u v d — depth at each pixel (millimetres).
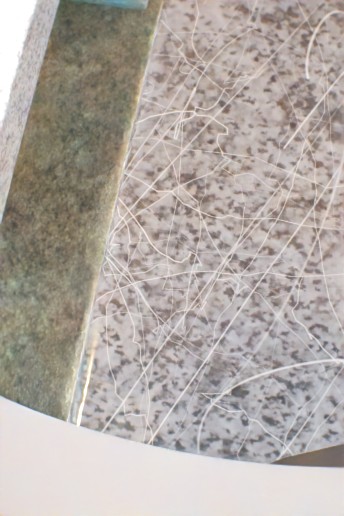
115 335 182
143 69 968
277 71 188
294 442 176
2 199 536
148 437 178
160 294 182
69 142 962
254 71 188
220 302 181
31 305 938
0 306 941
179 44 190
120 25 978
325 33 188
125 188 187
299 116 186
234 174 185
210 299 181
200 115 188
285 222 183
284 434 176
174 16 192
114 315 183
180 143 187
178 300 182
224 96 188
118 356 181
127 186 187
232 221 184
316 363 178
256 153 185
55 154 961
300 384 177
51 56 980
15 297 941
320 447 175
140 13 979
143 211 185
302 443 176
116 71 970
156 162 187
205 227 184
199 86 189
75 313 933
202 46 190
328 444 175
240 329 180
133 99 963
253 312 180
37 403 922
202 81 189
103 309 183
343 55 187
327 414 176
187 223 184
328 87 186
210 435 177
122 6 975
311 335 179
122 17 980
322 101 186
